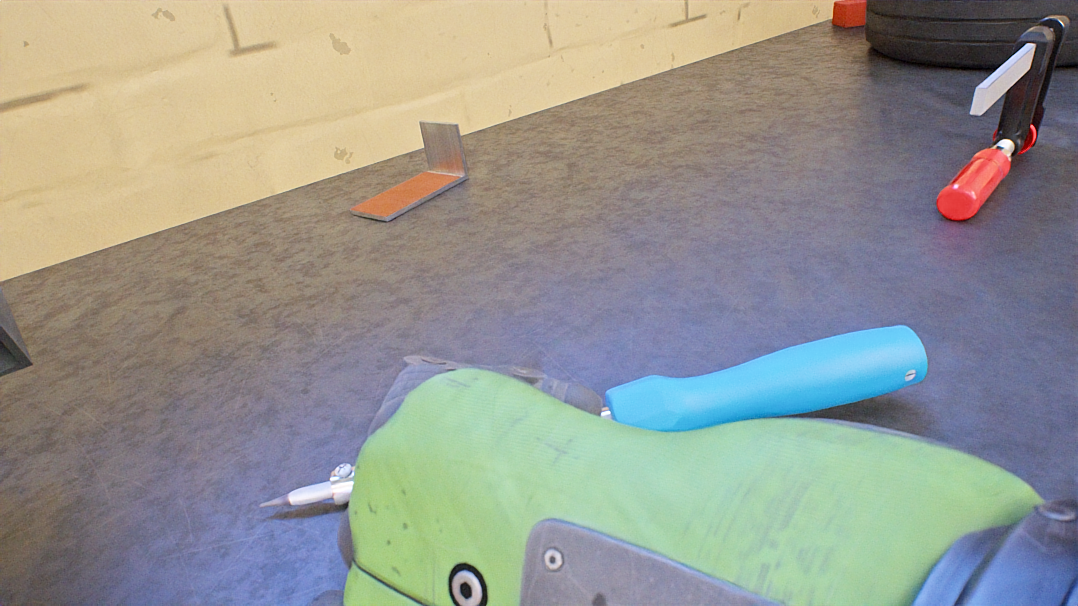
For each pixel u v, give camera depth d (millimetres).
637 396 240
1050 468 222
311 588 218
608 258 392
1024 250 342
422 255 429
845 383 239
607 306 346
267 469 271
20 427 319
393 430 118
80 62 484
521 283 379
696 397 241
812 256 364
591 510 96
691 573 84
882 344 241
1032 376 261
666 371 293
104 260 491
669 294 349
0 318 242
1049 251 338
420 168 583
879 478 82
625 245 404
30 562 244
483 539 103
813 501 83
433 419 115
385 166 601
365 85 608
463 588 104
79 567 239
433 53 635
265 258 457
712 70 754
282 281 422
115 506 264
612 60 760
